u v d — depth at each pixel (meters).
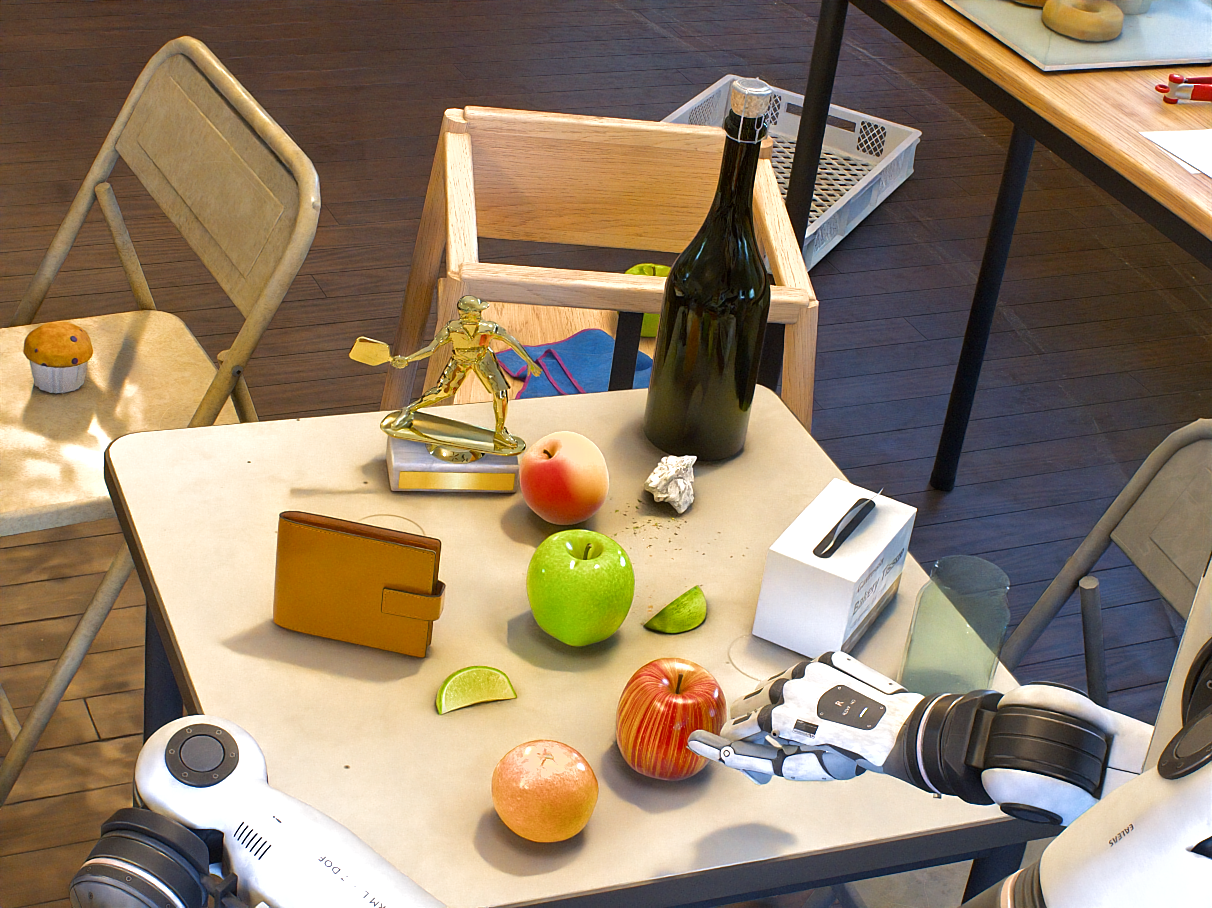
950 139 4.514
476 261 2.166
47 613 2.803
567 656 1.630
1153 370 3.753
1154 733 1.048
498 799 1.436
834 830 1.501
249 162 2.286
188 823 1.115
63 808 2.500
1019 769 1.293
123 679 2.710
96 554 2.924
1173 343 3.850
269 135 2.257
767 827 1.495
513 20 4.778
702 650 1.657
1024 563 3.188
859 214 4.111
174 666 1.584
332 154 4.080
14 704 2.644
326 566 1.580
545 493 1.736
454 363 1.762
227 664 1.572
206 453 1.803
